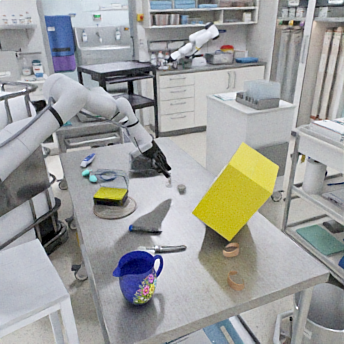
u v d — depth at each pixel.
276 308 1.987
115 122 1.224
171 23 4.311
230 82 4.626
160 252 1.078
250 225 1.202
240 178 0.997
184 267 1.014
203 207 1.080
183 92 4.415
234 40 4.983
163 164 1.347
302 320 1.088
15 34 3.906
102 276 0.989
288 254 1.060
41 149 2.172
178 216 1.262
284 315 1.807
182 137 4.652
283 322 1.900
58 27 5.504
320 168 2.095
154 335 0.809
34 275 0.998
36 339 1.837
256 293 0.919
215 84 4.548
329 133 1.899
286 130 2.709
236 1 4.495
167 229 1.189
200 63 4.459
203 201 1.072
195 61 4.438
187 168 1.643
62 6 6.341
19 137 0.851
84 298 2.086
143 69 3.538
